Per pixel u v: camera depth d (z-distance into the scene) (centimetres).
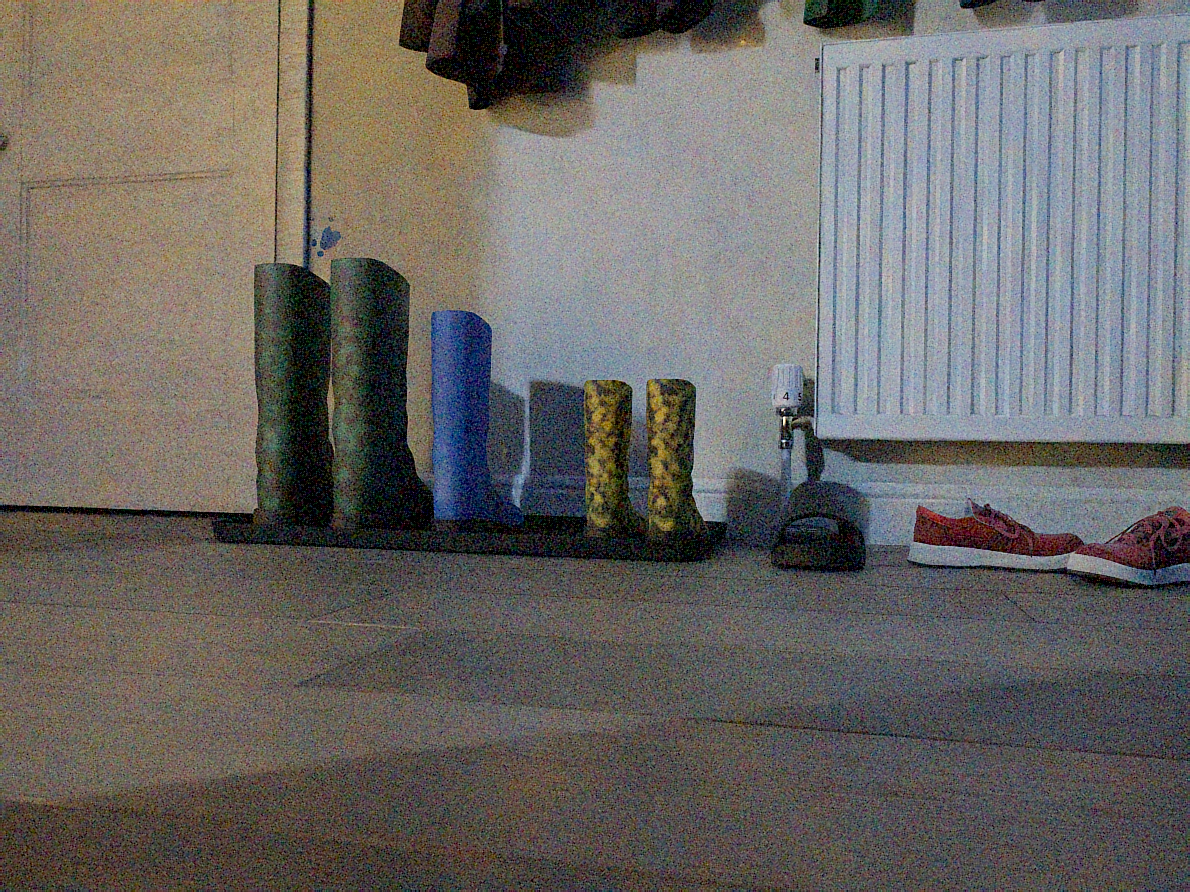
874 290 146.6
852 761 44.7
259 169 180.0
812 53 156.0
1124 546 107.7
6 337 193.4
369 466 135.5
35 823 36.0
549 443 166.3
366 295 134.2
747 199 158.4
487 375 140.8
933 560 121.3
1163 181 137.3
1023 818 38.0
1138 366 138.0
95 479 188.3
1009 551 120.2
